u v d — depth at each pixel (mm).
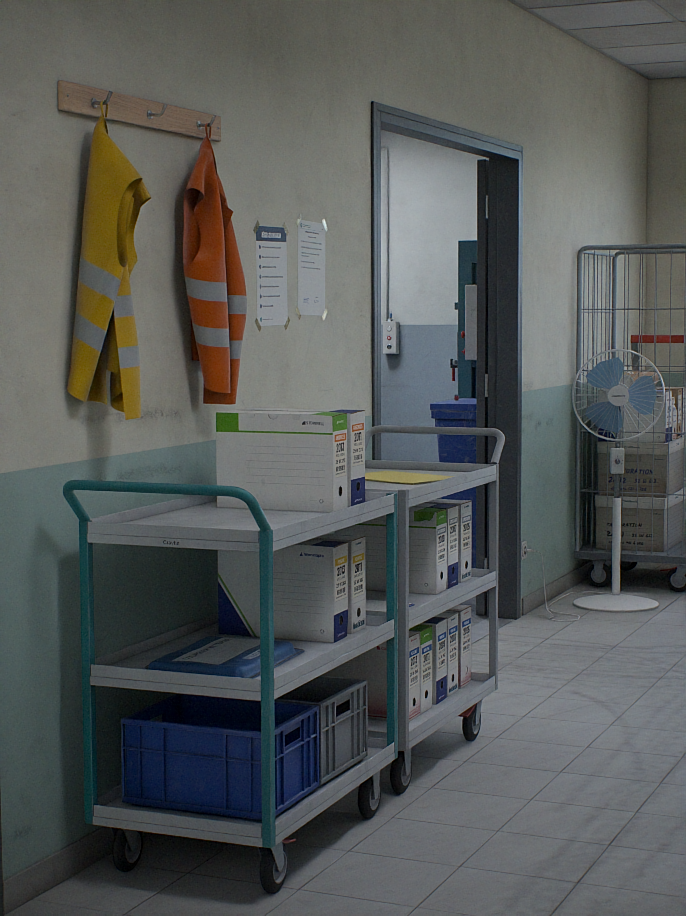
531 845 4238
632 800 4624
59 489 3925
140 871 4055
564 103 7801
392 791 4722
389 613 4474
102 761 4146
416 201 9985
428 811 4530
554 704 5754
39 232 3815
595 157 8354
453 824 4415
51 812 3939
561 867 4070
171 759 3965
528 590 7517
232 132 4686
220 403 4522
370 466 5455
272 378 4980
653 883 3953
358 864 4099
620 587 8177
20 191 3739
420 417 10098
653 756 5078
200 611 4602
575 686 6028
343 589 4333
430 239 9971
